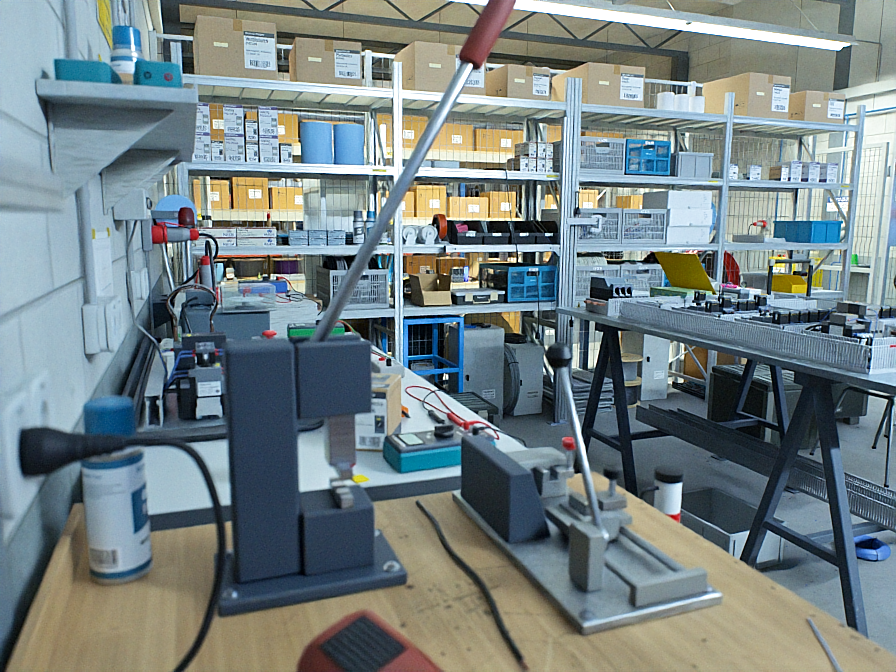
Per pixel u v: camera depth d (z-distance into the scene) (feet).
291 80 13.211
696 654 2.090
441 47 13.060
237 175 13.828
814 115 16.456
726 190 15.763
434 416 4.570
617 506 2.779
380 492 3.456
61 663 2.027
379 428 3.905
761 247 16.396
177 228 8.631
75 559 2.545
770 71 26.175
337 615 2.291
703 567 2.625
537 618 2.280
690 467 12.225
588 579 2.359
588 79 14.258
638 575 2.485
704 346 8.167
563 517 2.743
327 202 17.315
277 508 2.376
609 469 2.781
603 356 10.610
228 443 2.345
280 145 12.399
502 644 2.137
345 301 2.427
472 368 14.731
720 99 16.415
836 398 14.604
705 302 9.169
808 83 24.605
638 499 3.277
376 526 2.970
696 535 2.897
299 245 12.734
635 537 2.669
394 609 2.329
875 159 22.351
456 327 14.961
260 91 13.007
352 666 1.622
